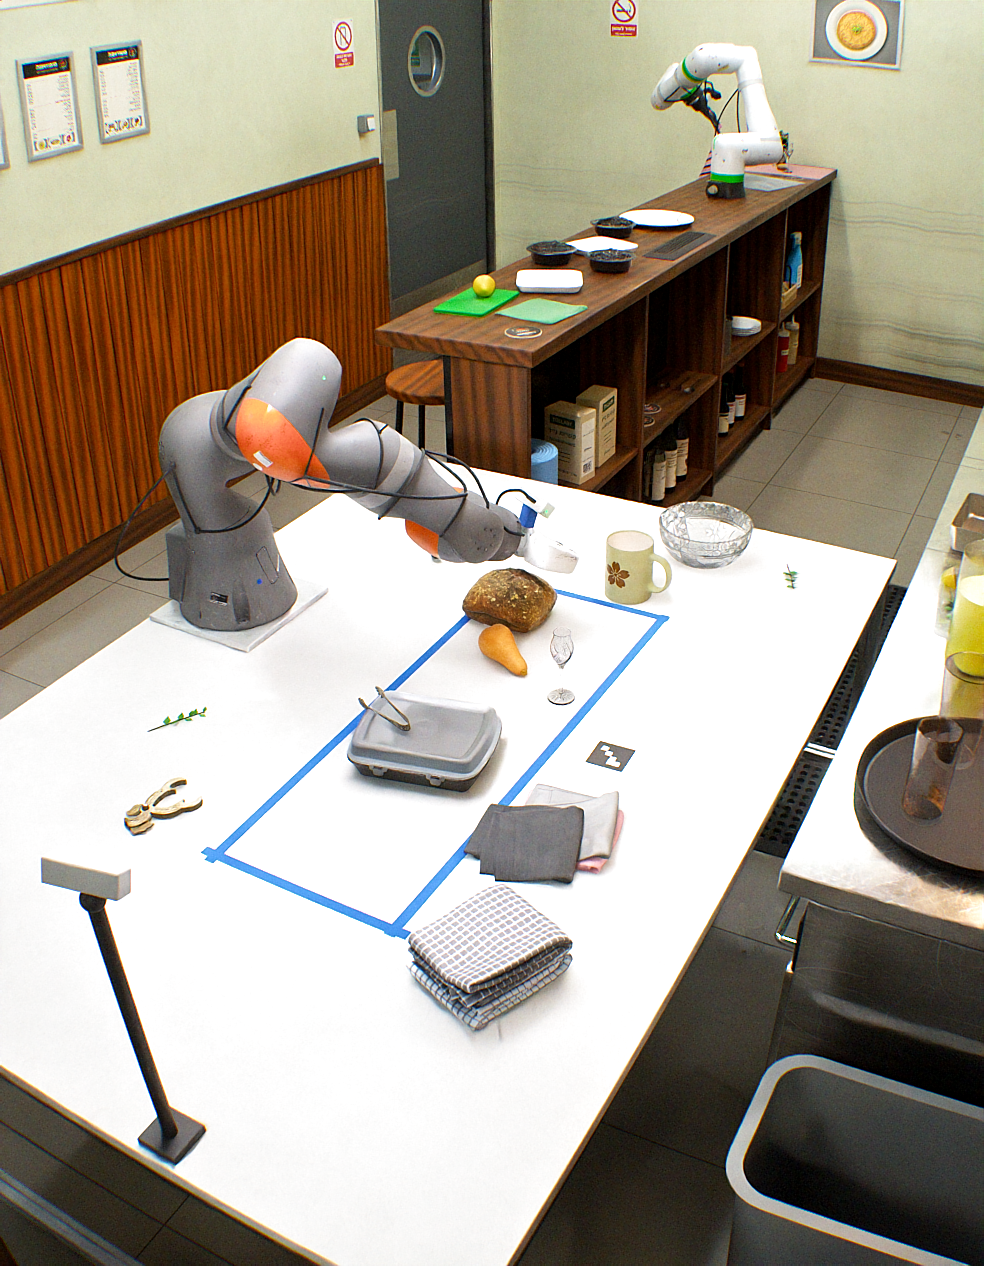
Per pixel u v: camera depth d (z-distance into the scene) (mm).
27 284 3536
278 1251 1935
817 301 5584
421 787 1893
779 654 2218
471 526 1997
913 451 4993
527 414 2932
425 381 3535
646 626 2311
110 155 3709
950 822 1570
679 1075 2275
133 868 1725
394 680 2159
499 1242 1202
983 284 5196
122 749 1981
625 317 3539
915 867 1503
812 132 5236
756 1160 1550
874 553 4178
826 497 4585
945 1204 1557
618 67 5513
